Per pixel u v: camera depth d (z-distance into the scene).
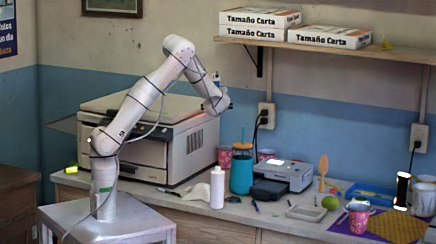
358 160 3.093
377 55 2.689
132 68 3.643
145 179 3.137
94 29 3.720
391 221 2.683
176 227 2.988
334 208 2.792
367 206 2.597
